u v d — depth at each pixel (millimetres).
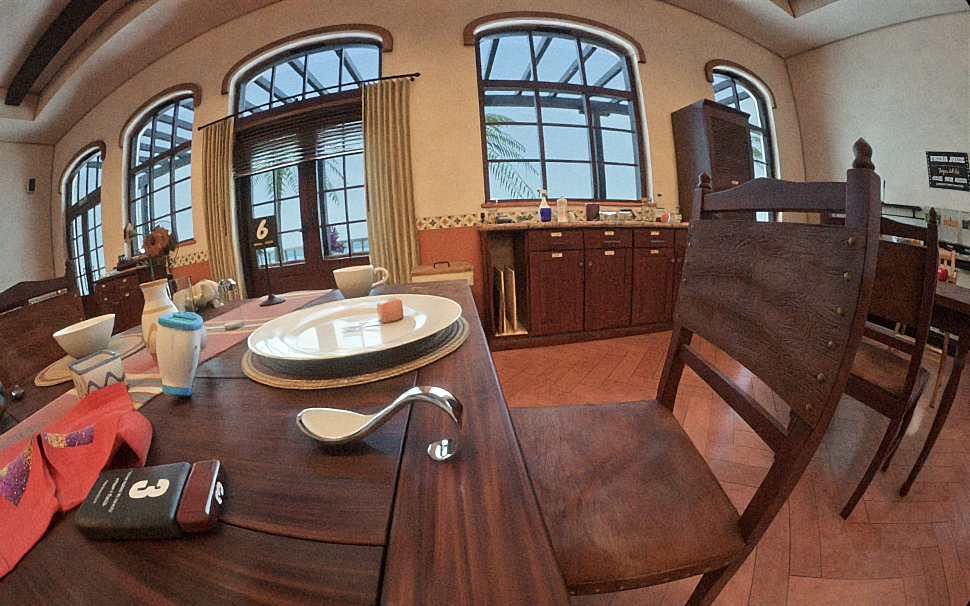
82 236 2070
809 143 2494
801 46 1841
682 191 2578
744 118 2044
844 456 648
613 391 1606
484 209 2561
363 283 614
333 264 2767
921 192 946
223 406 210
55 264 1941
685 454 481
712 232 510
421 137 2379
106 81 1374
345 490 138
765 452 886
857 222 176
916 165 917
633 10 2176
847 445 687
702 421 1204
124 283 1845
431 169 2449
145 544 66
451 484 145
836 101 1783
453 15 2117
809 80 2067
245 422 192
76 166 1804
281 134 2426
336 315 448
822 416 213
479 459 164
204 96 1990
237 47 1912
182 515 83
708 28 2230
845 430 769
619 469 492
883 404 404
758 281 382
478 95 2430
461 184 2499
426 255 2602
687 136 2318
